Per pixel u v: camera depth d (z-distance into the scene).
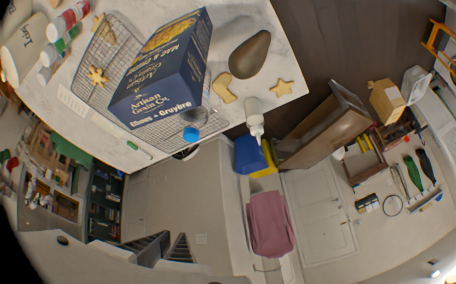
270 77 0.417
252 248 1.454
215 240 1.334
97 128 0.409
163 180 2.078
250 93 0.445
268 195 1.741
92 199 1.783
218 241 1.319
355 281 1.727
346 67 1.643
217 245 1.297
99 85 0.282
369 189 2.612
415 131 2.533
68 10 0.110
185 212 1.645
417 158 2.400
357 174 2.619
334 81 1.762
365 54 1.540
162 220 1.704
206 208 1.575
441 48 1.248
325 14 1.173
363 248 2.059
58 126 0.335
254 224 1.613
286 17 1.161
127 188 2.505
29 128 0.596
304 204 3.017
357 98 2.019
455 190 1.513
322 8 1.131
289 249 1.332
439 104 1.802
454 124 1.520
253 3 0.273
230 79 0.391
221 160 1.862
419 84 1.924
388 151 2.787
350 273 1.871
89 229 1.384
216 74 0.379
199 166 1.926
